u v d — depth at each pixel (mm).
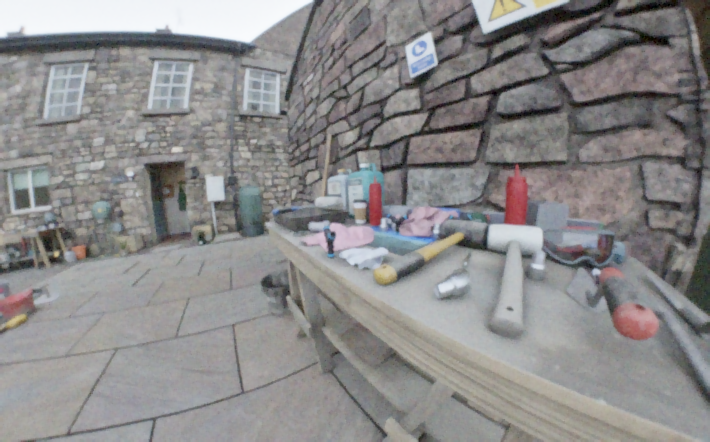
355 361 559
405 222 566
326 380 700
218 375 642
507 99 437
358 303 284
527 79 370
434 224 478
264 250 2904
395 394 409
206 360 717
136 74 2153
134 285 1337
